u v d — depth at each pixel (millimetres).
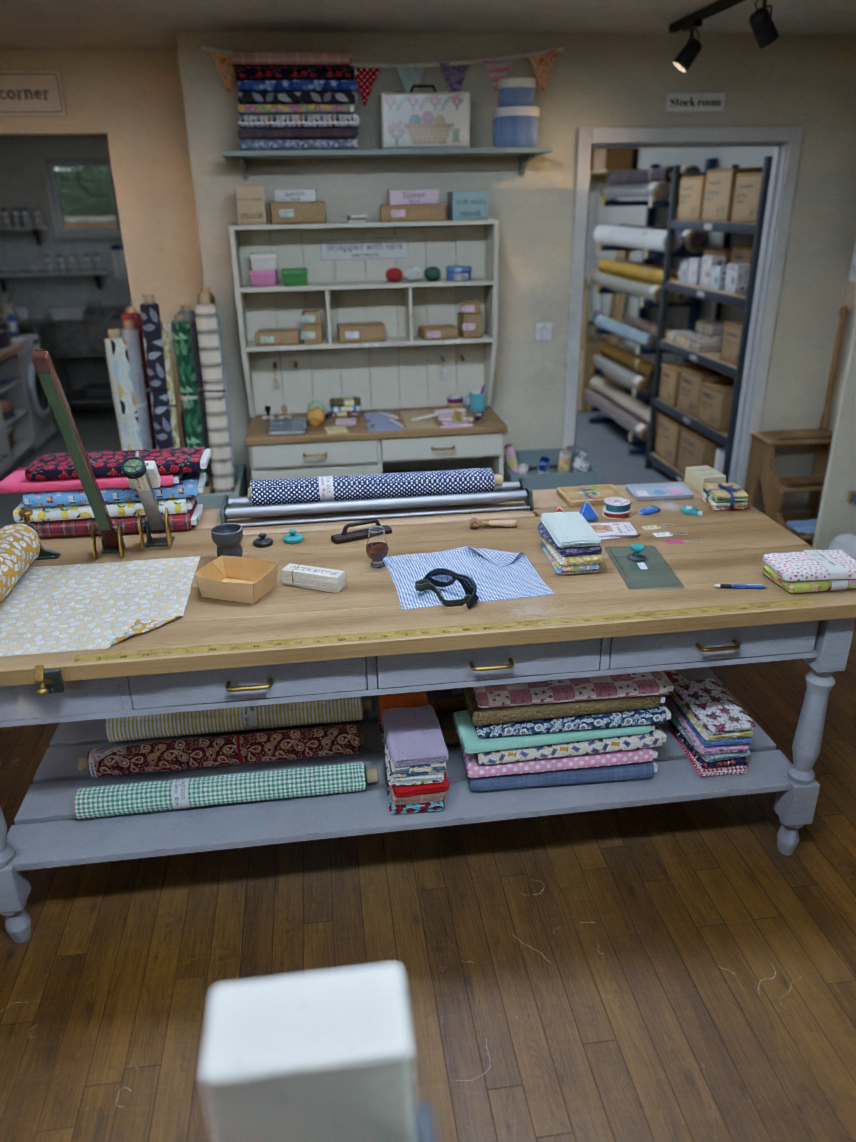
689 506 2737
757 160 5182
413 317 4067
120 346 3646
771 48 3885
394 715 2422
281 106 3501
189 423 3948
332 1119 696
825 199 4192
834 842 2568
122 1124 1817
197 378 4035
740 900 2363
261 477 3829
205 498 3852
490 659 2100
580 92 3853
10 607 2162
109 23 3379
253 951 2230
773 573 2220
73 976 2168
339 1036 688
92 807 2281
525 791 2397
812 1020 2017
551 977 2141
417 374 4180
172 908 2371
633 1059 1934
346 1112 695
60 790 2436
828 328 4464
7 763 3001
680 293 5765
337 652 1962
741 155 5366
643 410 6323
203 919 2333
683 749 2554
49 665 1887
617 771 2403
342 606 2137
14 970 2188
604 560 2379
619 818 2683
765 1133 1777
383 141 3629
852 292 4361
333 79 3517
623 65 3831
